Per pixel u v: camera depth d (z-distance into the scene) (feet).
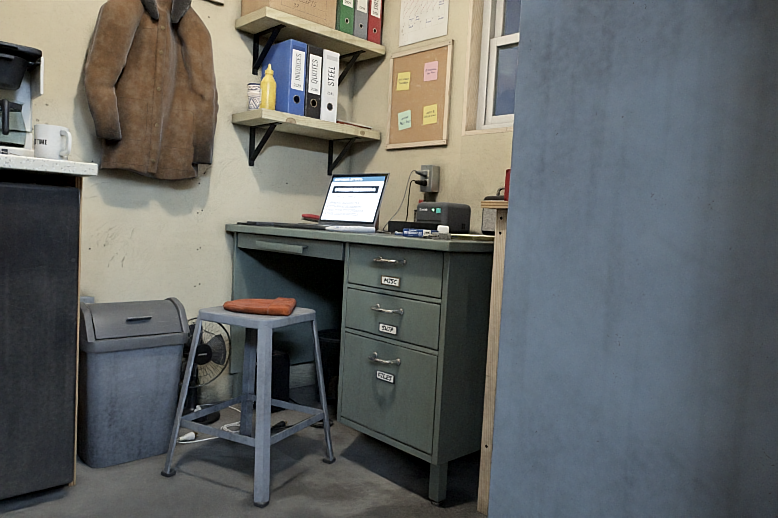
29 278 4.843
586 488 2.437
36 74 5.617
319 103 7.969
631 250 2.299
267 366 5.359
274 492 5.519
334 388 8.159
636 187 2.284
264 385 5.322
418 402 5.440
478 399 5.628
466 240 5.364
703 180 2.109
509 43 7.485
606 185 2.373
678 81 2.171
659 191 2.221
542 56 2.584
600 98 2.390
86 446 5.860
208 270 7.855
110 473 5.732
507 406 2.721
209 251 7.843
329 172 9.097
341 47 8.419
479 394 5.633
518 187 2.675
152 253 7.321
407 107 8.382
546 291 2.572
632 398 2.297
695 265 2.129
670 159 2.192
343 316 6.231
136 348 5.869
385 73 8.764
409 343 5.554
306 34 7.913
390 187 8.690
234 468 5.994
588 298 2.430
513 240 2.695
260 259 8.163
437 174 7.941
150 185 7.237
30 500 5.126
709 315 2.096
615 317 2.346
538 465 2.602
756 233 1.989
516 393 2.685
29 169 4.683
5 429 4.810
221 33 7.715
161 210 7.356
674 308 2.183
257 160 8.230
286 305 5.683
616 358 2.344
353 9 8.250
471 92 7.693
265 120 7.536
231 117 7.907
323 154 9.005
